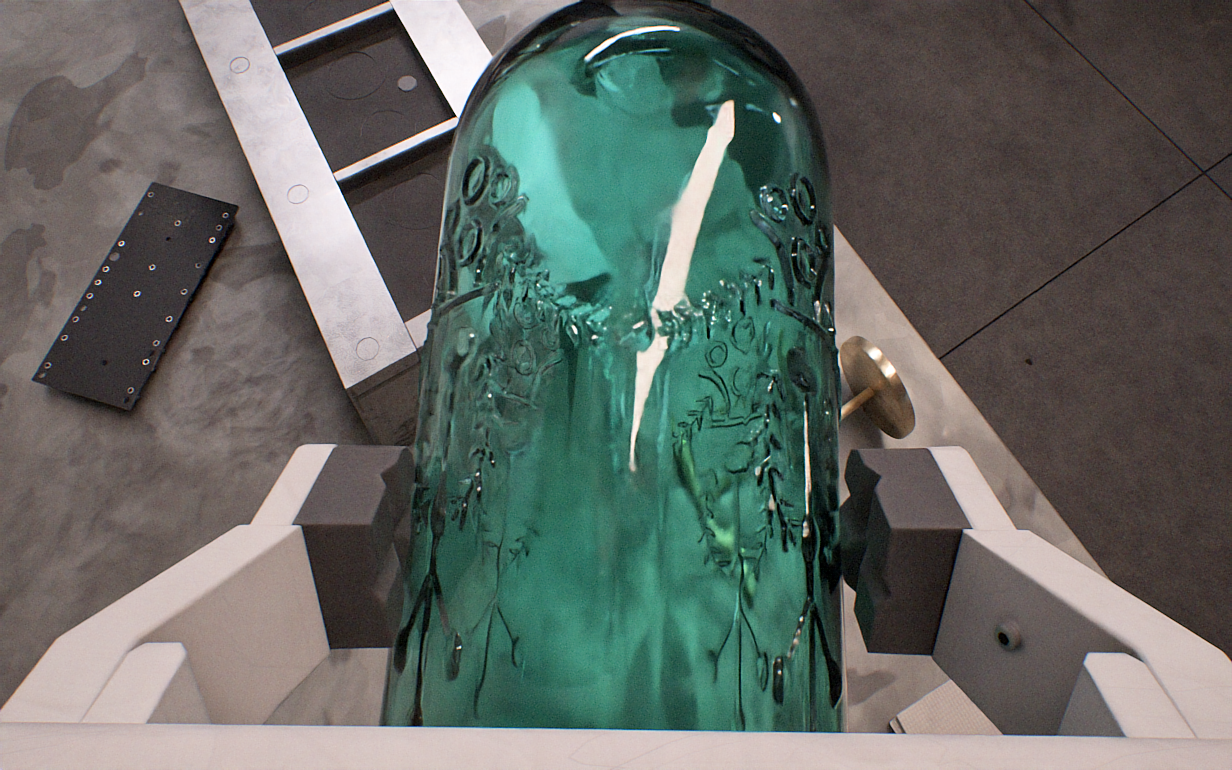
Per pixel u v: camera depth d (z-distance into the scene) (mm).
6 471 468
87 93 596
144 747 54
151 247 526
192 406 491
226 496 468
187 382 498
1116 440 1497
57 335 508
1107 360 1573
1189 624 1352
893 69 1897
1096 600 74
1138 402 1535
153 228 533
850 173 1749
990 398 1522
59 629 432
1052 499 1439
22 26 622
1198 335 1609
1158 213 1743
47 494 463
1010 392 1530
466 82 491
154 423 485
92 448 477
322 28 521
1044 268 1663
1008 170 1776
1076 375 1554
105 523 458
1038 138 1823
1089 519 1425
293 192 448
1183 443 1501
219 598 78
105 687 67
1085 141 1826
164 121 588
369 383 406
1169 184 1782
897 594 89
